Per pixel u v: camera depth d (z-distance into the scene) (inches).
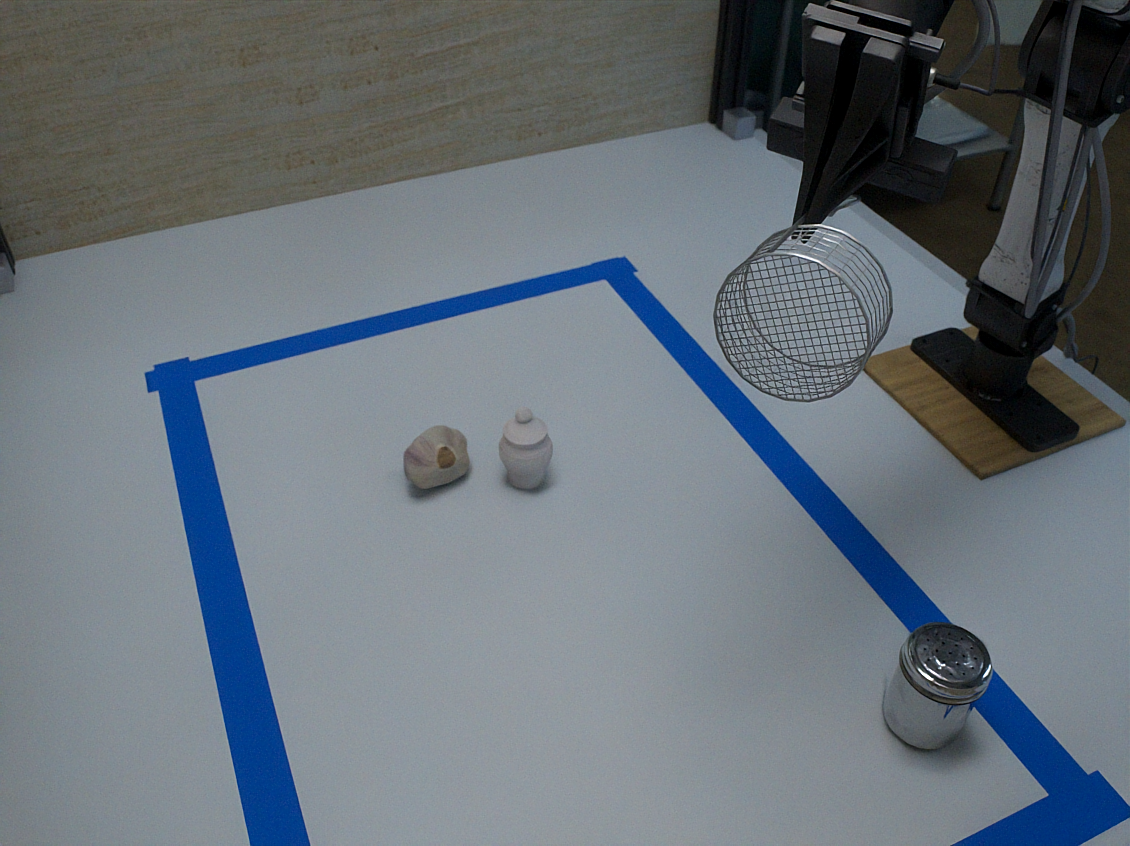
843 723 29.88
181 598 33.28
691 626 32.63
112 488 37.22
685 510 36.65
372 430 39.87
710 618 32.88
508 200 54.43
